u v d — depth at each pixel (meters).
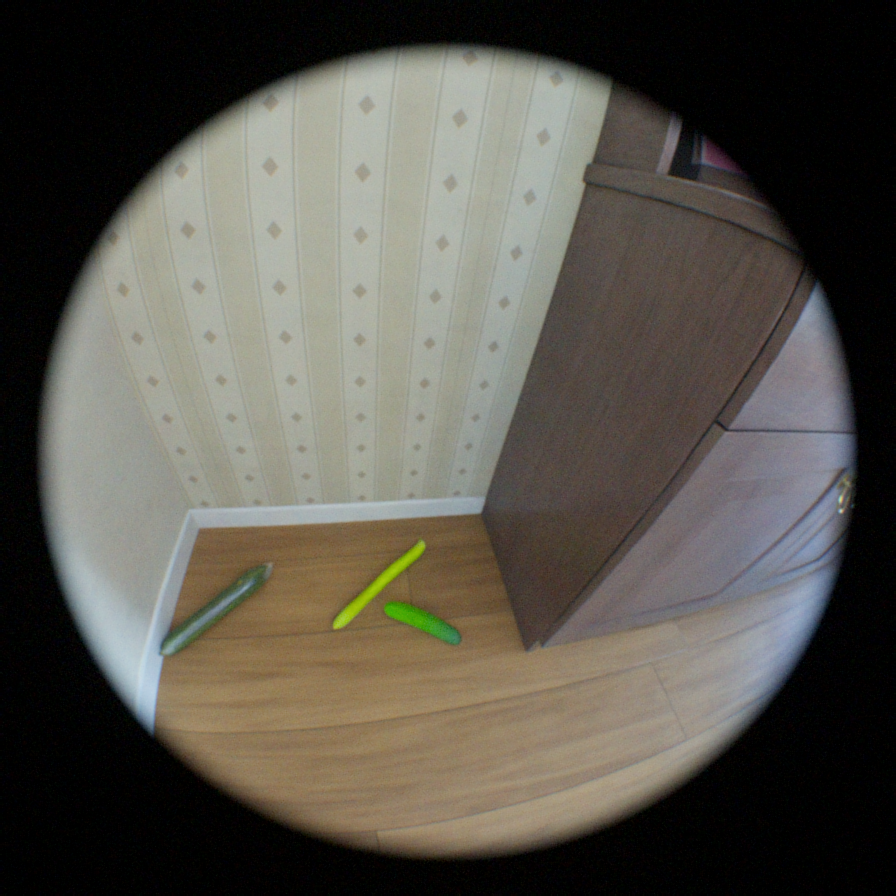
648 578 0.580
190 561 0.824
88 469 0.489
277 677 0.674
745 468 0.396
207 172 0.429
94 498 0.502
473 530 1.033
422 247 0.567
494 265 0.608
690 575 0.617
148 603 0.639
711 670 0.793
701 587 0.691
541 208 0.555
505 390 0.797
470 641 0.795
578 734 0.669
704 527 0.485
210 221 0.474
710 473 0.385
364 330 0.644
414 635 0.787
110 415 0.551
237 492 0.850
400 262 0.576
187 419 0.689
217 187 0.446
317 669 0.700
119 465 0.577
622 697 0.734
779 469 0.420
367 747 0.609
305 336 0.629
